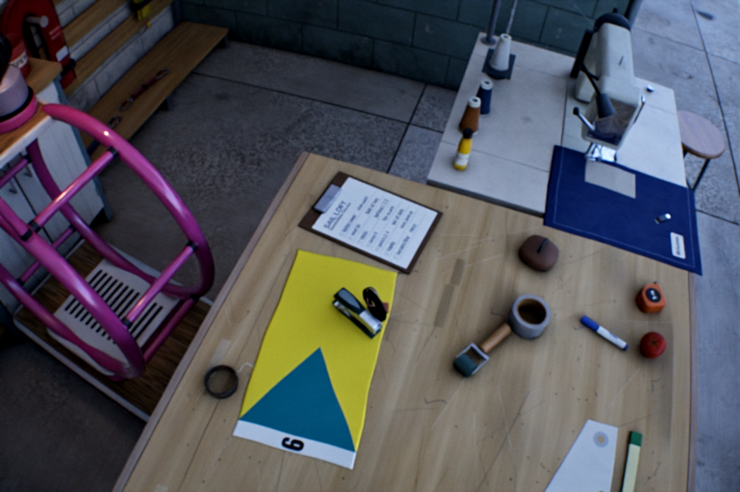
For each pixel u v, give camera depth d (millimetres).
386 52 3114
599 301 1349
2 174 1684
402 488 1051
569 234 1480
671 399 1184
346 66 3254
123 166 2660
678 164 1700
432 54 3024
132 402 1730
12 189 1751
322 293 1324
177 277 2275
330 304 1307
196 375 1176
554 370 1226
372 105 3031
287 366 1203
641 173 1655
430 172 1595
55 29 2253
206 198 2553
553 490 1053
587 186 1597
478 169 1615
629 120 1450
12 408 1857
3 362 1969
